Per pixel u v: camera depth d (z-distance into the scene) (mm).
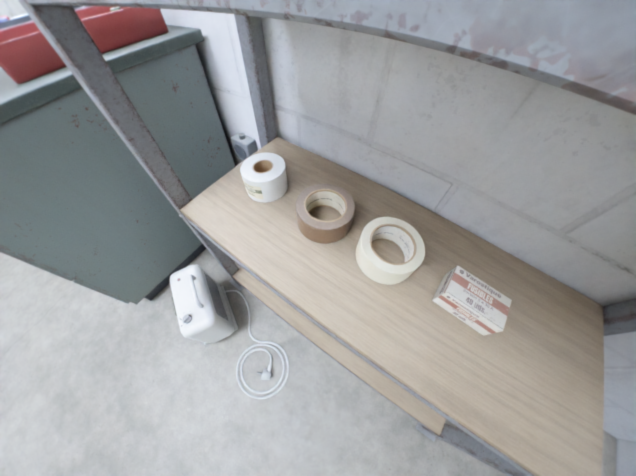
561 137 250
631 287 298
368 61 341
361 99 399
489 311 297
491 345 310
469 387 281
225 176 519
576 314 329
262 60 431
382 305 351
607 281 319
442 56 275
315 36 361
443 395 277
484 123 300
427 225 438
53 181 416
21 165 361
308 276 380
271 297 760
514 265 385
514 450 237
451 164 378
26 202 393
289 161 546
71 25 201
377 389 602
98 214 528
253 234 428
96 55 232
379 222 381
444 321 334
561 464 224
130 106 292
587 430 241
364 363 642
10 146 337
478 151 332
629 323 290
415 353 310
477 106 291
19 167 360
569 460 226
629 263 281
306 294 363
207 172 766
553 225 326
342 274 382
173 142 604
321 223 380
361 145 476
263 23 398
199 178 751
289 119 552
